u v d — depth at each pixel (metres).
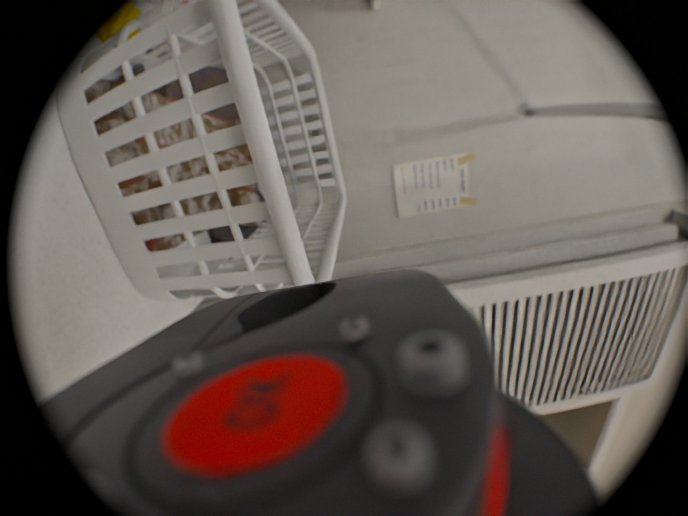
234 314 0.063
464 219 0.807
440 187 0.774
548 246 0.725
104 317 0.295
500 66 0.651
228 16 0.197
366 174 0.770
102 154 0.267
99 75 0.231
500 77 0.661
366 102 0.700
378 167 0.761
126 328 0.322
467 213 0.800
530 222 0.802
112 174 0.275
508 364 0.770
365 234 0.836
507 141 0.720
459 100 0.688
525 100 0.678
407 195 0.784
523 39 0.622
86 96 0.258
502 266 0.737
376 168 0.762
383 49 0.651
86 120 0.252
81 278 0.275
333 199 0.799
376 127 0.723
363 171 0.767
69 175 0.271
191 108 0.239
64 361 0.239
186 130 0.463
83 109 0.247
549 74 0.649
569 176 0.745
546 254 0.720
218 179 0.266
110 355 0.294
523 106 0.681
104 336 0.291
